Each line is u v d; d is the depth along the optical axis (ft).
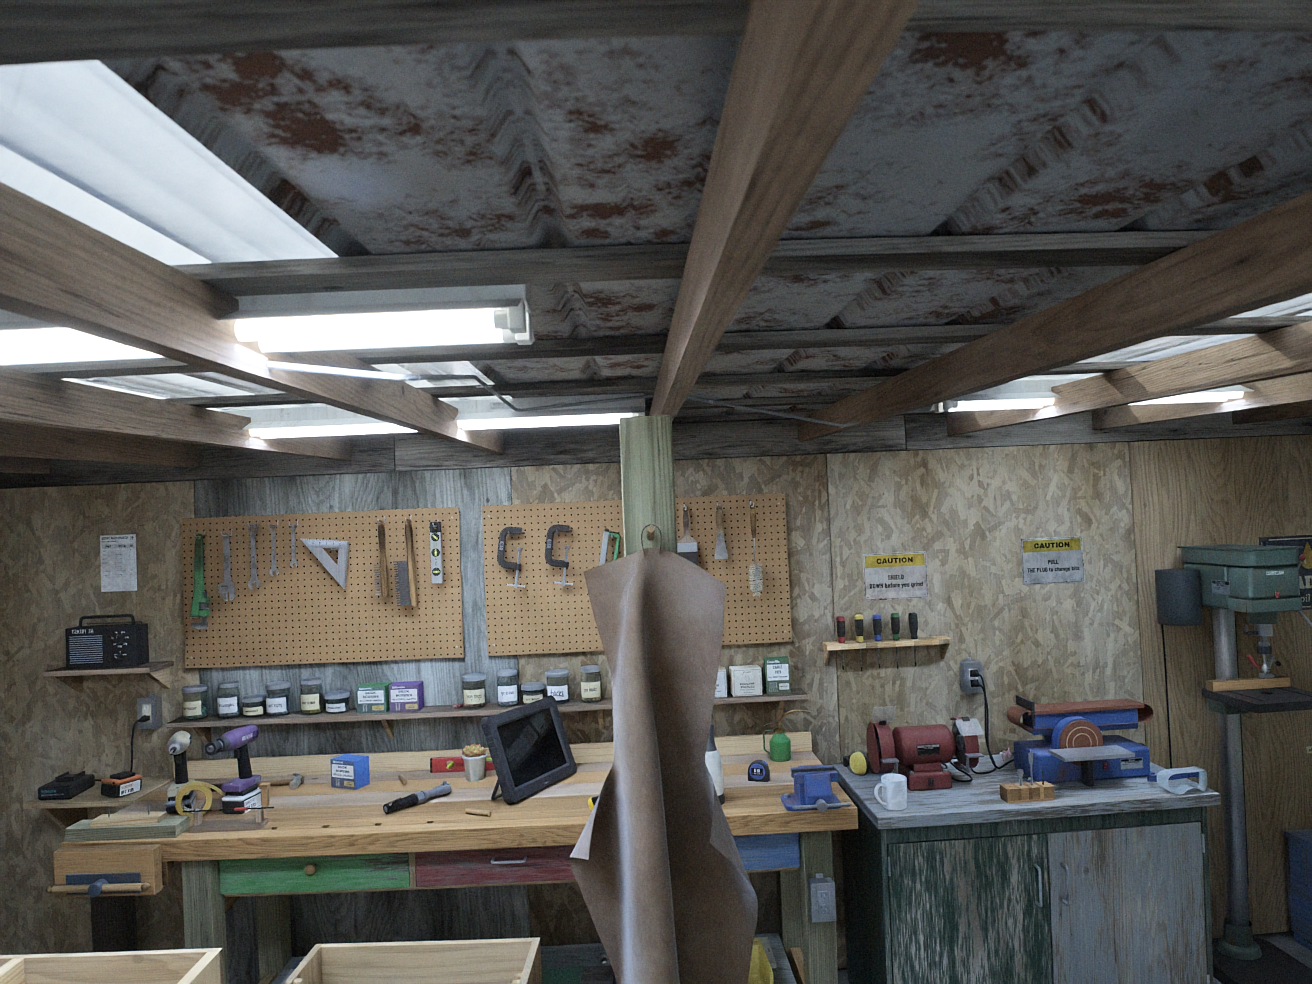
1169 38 1.934
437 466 10.932
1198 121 2.282
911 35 1.798
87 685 10.604
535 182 2.741
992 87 2.053
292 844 8.296
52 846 10.511
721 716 10.805
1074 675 10.947
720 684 10.482
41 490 10.685
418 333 3.705
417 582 10.698
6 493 10.672
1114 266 3.887
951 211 3.008
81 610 10.640
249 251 3.154
